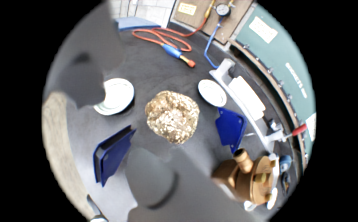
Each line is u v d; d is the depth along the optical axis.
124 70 0.235
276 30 0.130
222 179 0.135
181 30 0.506
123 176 0.128
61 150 0.521
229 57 0.394
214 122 0.241
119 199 0.104
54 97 0.675
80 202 0.349
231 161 0.165
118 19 0.566
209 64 0.397
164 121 0.171
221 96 0.280
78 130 0.128
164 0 0.421
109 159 0.089
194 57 0.386
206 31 0.410
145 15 0.697
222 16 0.261
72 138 0.115
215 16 0.308
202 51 0.464
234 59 0.408
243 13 0.194
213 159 0.193
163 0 0.426
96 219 0.096
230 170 0.139
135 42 0.333
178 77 0.281
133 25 0.452
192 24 0.438
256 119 0.284
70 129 0.119
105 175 0.088
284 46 0.146
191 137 0.203
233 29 0.296
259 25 0.182
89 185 0.092
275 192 0.163
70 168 0.504
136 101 0.203
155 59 0.297
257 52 0.277
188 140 0.198
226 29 0.322
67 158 0.535
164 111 0.172
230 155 0.209
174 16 0.478
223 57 0.420
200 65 0.362
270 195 0.064
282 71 0.218
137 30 0.407
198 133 0.212
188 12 0.389
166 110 0.173
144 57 0.288
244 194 0.089
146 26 0.505
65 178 0.392
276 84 0.224
